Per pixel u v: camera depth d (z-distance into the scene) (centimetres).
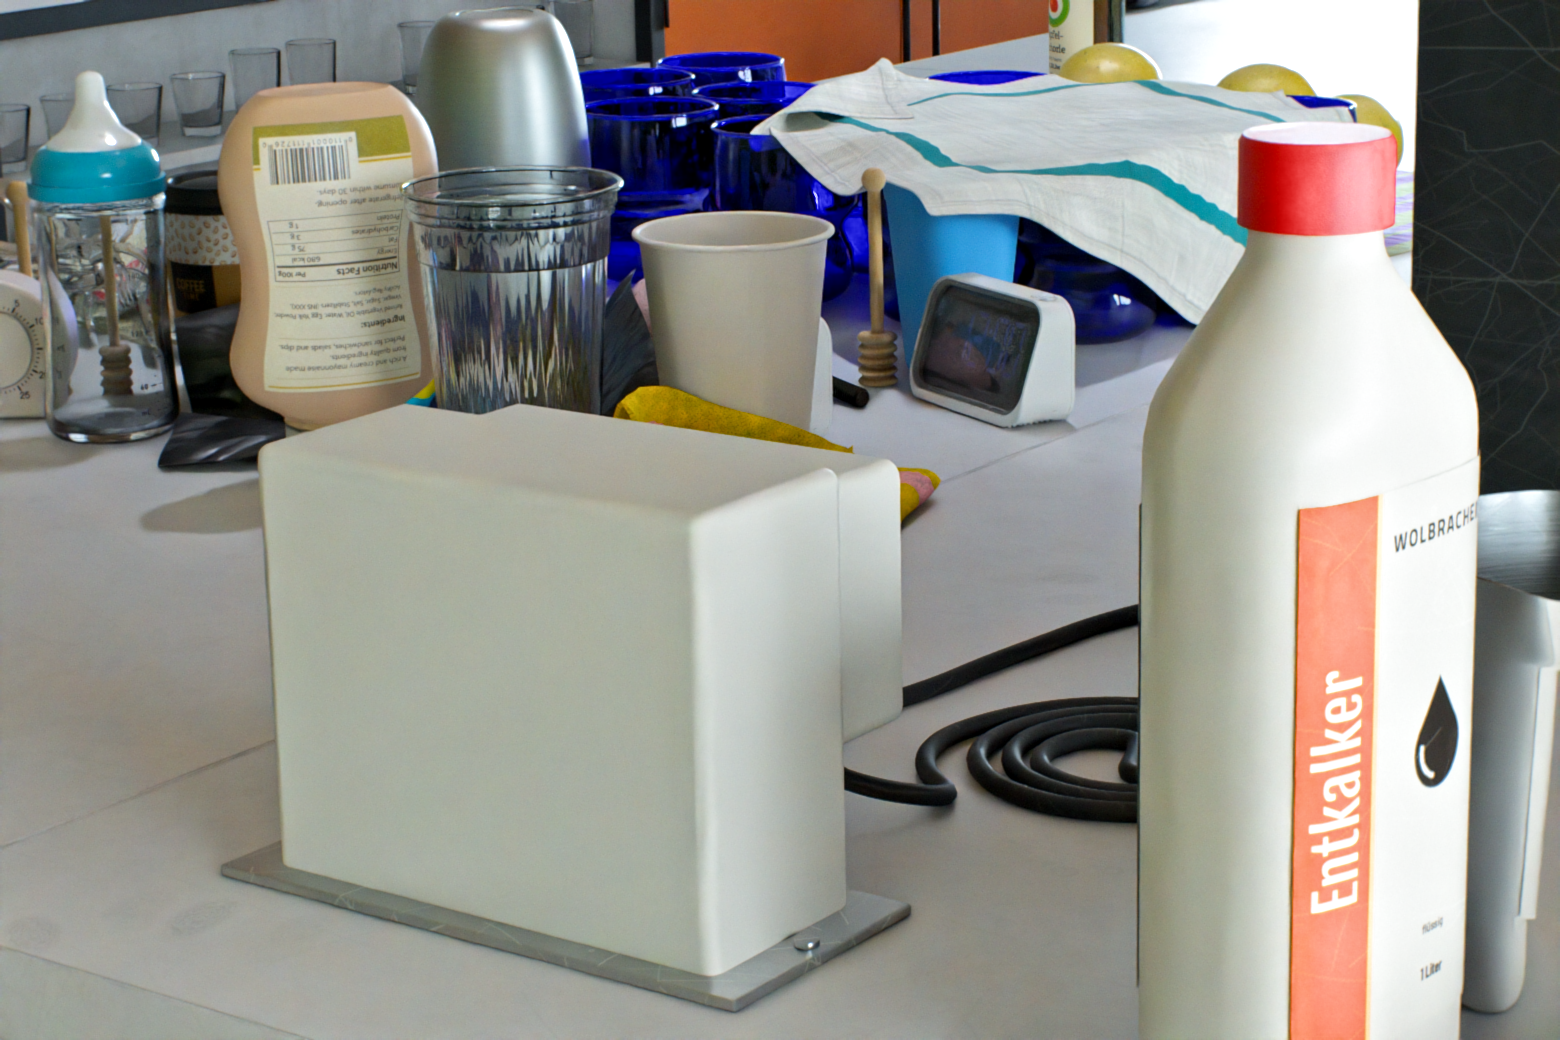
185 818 113.5
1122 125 188.9
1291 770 83.4
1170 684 84.7
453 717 102.0
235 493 155.5
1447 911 88.3
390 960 101.1
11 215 408.5
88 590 140.4
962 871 107.2
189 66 428.9
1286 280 83.0
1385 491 83.0
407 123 153.9
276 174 151.5
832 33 506.0
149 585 141.0
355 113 152.3
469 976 99.8
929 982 98.7
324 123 151.7
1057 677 126.3
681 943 98.7
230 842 111.2
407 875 104.7
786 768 99.8
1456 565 85.9
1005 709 120.6
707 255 148.8
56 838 111.9
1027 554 142.7
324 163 151.8
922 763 115.3
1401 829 85.9
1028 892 105.4
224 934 103.4
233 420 164.1
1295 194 82.5
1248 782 83.7
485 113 186.1
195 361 167.5
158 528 149.8
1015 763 115.0
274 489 104.4
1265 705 83.1
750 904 99.3
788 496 98.2
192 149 403.9
